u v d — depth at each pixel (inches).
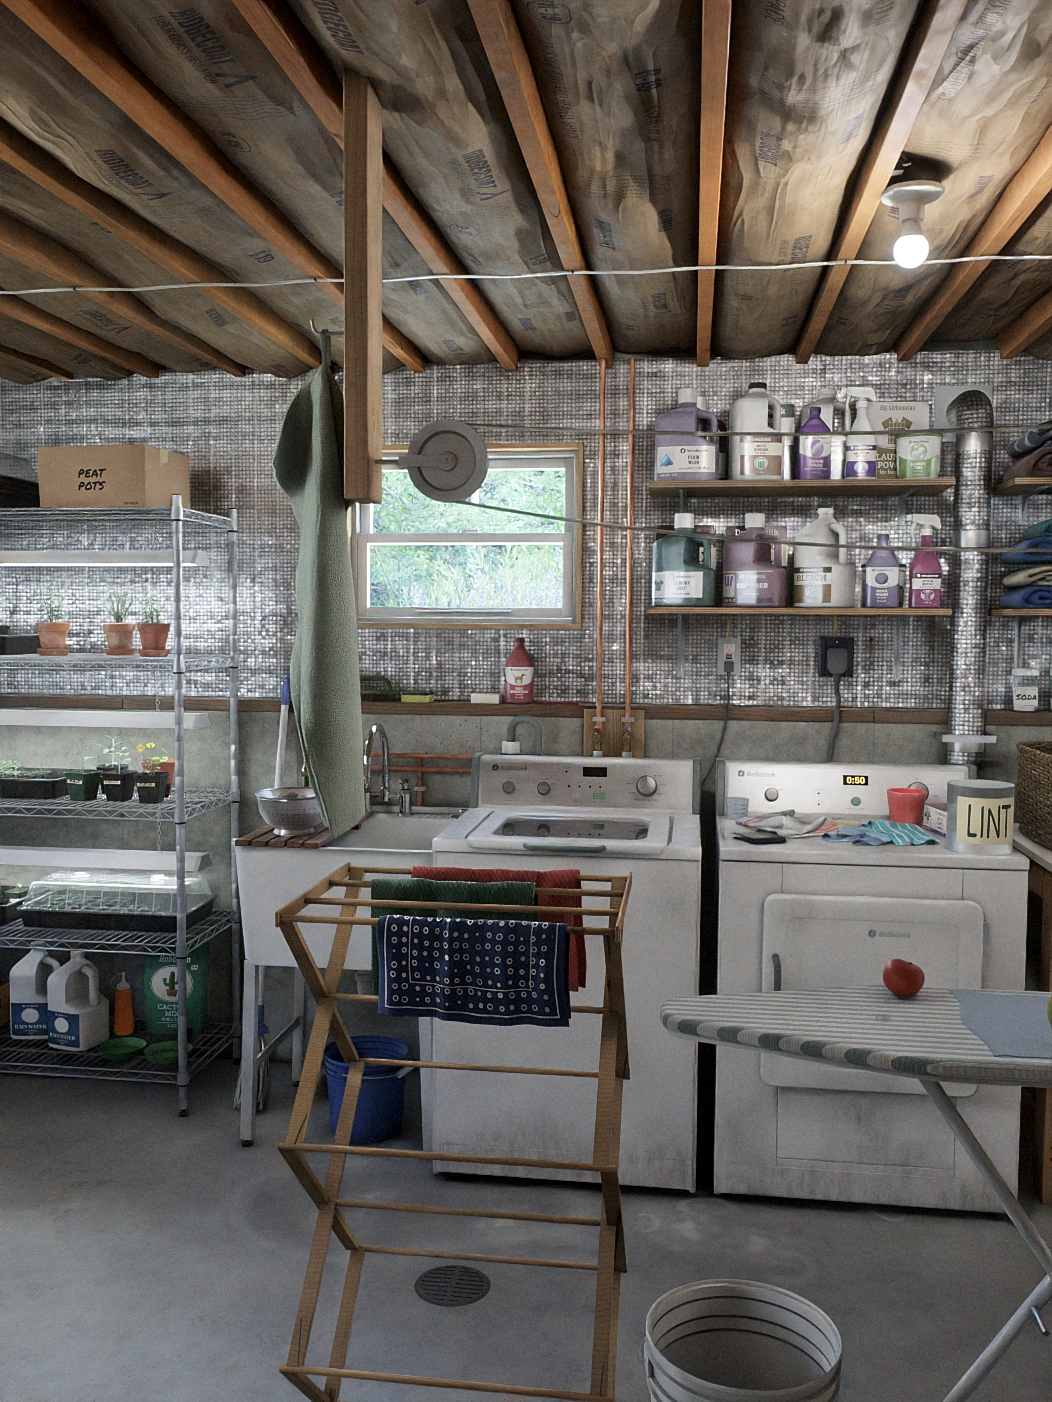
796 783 139.28
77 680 165.05
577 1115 122.86
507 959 67.79
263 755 157.22
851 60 68.19
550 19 66.62
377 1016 157.23
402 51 67.32
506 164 86.08
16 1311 101.77
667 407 151.67
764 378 149.72
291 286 121.27
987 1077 64.88
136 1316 101.17
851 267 113.60
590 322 128.89
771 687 151.94
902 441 138.29
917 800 131.31
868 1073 117.15
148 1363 94.79
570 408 153.43
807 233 100.11
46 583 164.67
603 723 150.24
